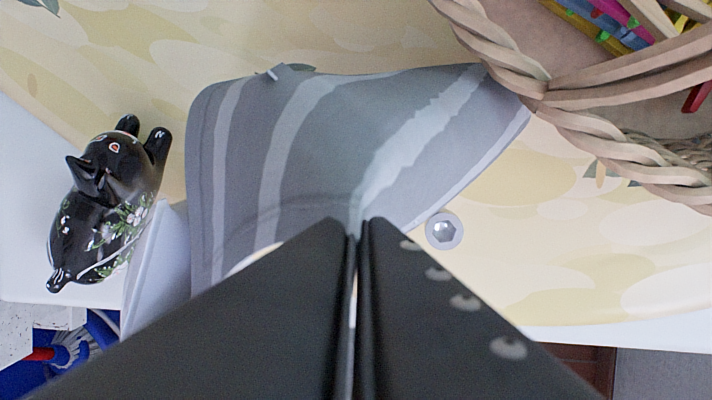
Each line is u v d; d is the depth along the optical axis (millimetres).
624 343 330
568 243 326
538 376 55
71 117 342
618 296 326
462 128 196
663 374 912
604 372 1135
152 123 339
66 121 342
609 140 230
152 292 191
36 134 346
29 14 336
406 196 144
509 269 330
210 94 195
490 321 67
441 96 201
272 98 163
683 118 310
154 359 51
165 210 184
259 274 75
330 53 327
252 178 145
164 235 187
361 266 89
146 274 187
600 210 323
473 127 207
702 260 321
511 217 327
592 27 300
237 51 331
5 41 338
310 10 326
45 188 348
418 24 322
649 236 322
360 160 124
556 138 321
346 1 324
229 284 71
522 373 55
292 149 136
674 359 879
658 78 160
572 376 57
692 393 820
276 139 146
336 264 85
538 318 331
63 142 345
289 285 72
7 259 354
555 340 334
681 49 145
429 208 177
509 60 227
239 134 164
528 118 292
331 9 325
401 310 69
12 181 350
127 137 301
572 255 326
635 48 286
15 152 348
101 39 337
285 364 53
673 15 285
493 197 327
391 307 70
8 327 463
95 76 339
